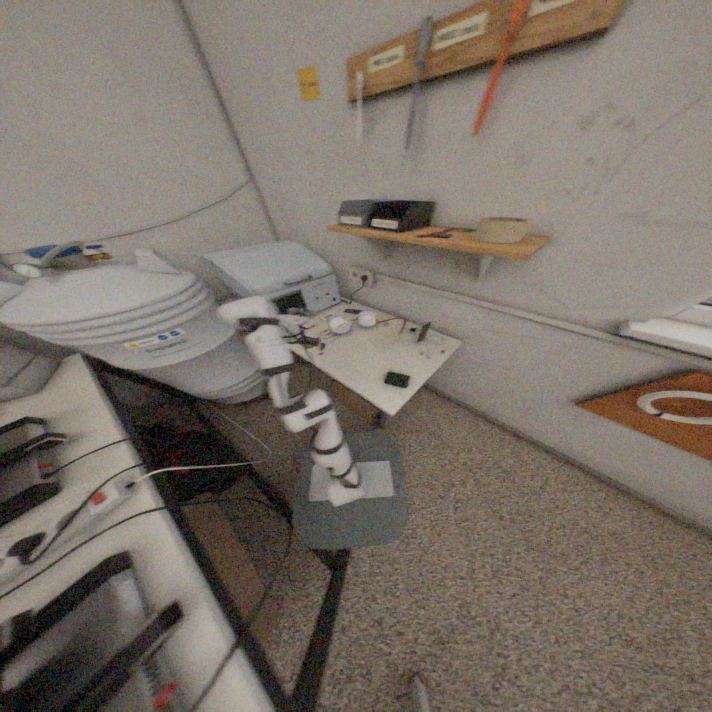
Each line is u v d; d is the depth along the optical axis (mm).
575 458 1014
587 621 678
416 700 543
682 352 473
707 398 465
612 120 327
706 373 465
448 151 475
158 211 823
